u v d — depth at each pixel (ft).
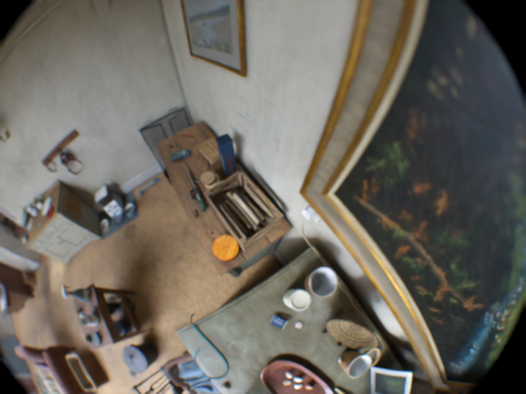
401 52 0.361
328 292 1.558
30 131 1.740
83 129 3.352
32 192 2.727
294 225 2.877
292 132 1.672
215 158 3.437
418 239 0.800
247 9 0.940
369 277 1.342
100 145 4.194
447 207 0.526
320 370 1.276
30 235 2.572
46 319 2.748
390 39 0.357
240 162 3.643
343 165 1.175
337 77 0.870
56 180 3.492
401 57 0.384
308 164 1.733
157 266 4.958
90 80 2.494
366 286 1.705
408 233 0.879
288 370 1.307
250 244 2.555
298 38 0.870
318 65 0.924
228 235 2.579
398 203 0.892
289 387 1.166
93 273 4.605
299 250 3.260
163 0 1.789
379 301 1.532
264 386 1.216
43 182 3.028
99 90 2.927
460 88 0.202
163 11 2.190
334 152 1.190
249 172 3.483
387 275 1.155
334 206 1.515
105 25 1.542
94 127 3.614
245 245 2.510
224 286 4.705
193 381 2.354
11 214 1.957
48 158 2.784
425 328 0.733
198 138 4.000
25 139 1.685
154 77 3.809
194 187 3.219
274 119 1.805
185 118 5.726
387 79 0.525
